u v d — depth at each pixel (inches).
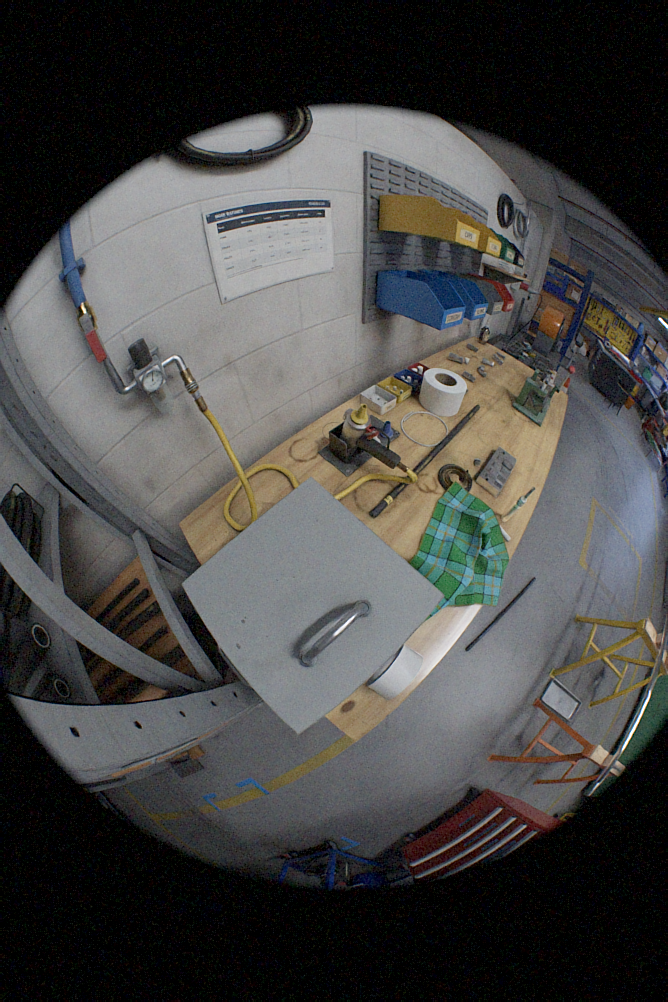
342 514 13.82
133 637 16.47
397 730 37.17
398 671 13.85
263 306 17.03
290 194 8.93
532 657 42.26
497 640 46.21
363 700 15.90
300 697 8.98
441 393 28.91
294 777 29.90
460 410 32.77
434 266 25.06
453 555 21.11
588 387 114.18
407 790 27.00
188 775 24.67
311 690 9.19
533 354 55.34
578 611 45.99
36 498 8.90
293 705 8.75
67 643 4.54
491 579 20.58
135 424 15.25
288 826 18.91
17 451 5.85
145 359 11.27
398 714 39.35
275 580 11.96
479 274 33.74
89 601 17.88
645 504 62.43
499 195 14.77
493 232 16.09
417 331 35.13
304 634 10.62
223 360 18.22
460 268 28.45
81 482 12.26
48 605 3.82
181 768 24.23
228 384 20.30
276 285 16.18
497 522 23.05
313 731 37.43
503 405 34.12
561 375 115.10
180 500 23.99
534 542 58.45
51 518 7.70
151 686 14.12
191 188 4.10
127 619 17.35
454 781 26.68
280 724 37.98
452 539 22.61
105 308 7.35
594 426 88.91
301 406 29.51
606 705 24.80
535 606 49.21
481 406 33.56
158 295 9.98
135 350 10.24
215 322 15.13
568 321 64.24
